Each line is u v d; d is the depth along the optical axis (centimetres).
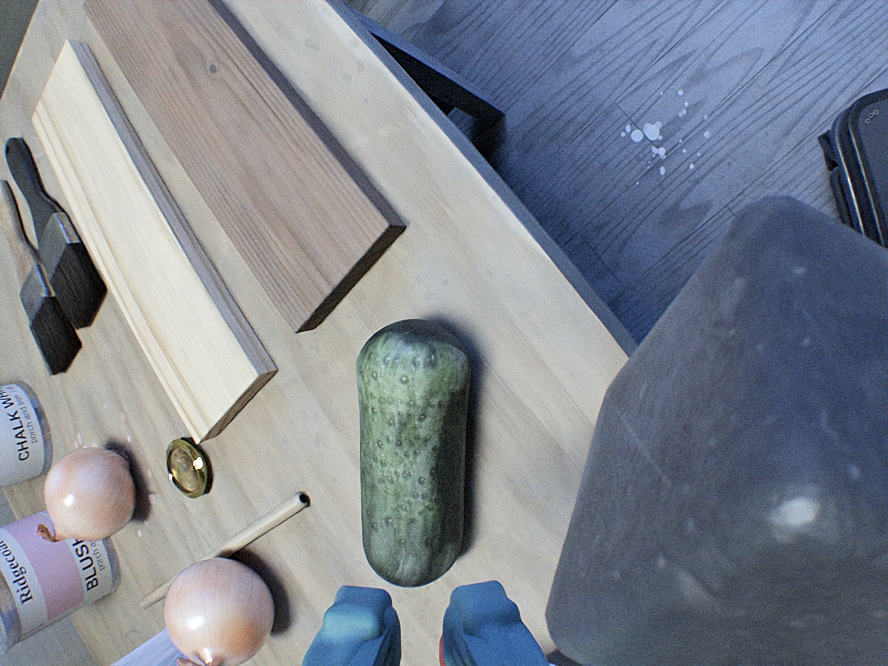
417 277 29.1
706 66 88.2
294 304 30.6
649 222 97.1
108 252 38.2
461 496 27.6
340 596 13.4
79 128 38.2
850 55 77.6
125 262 37.3
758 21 83.0
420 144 27.8
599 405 25.8
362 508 27.5
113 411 44.2
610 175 98.8
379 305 30.4
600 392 25.7
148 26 33.2
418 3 109.7
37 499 55.3
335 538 34.6
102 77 38.5
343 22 28.7
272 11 30.7
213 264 35.7
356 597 13.3
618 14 93.1
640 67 93.2
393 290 29.8
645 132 94.8
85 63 37.8
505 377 27.7
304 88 30.5
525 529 28.5
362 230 27.9
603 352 25.4
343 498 33.7
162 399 40.5
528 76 102.4
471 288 27.8
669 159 93.8
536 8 99.4
